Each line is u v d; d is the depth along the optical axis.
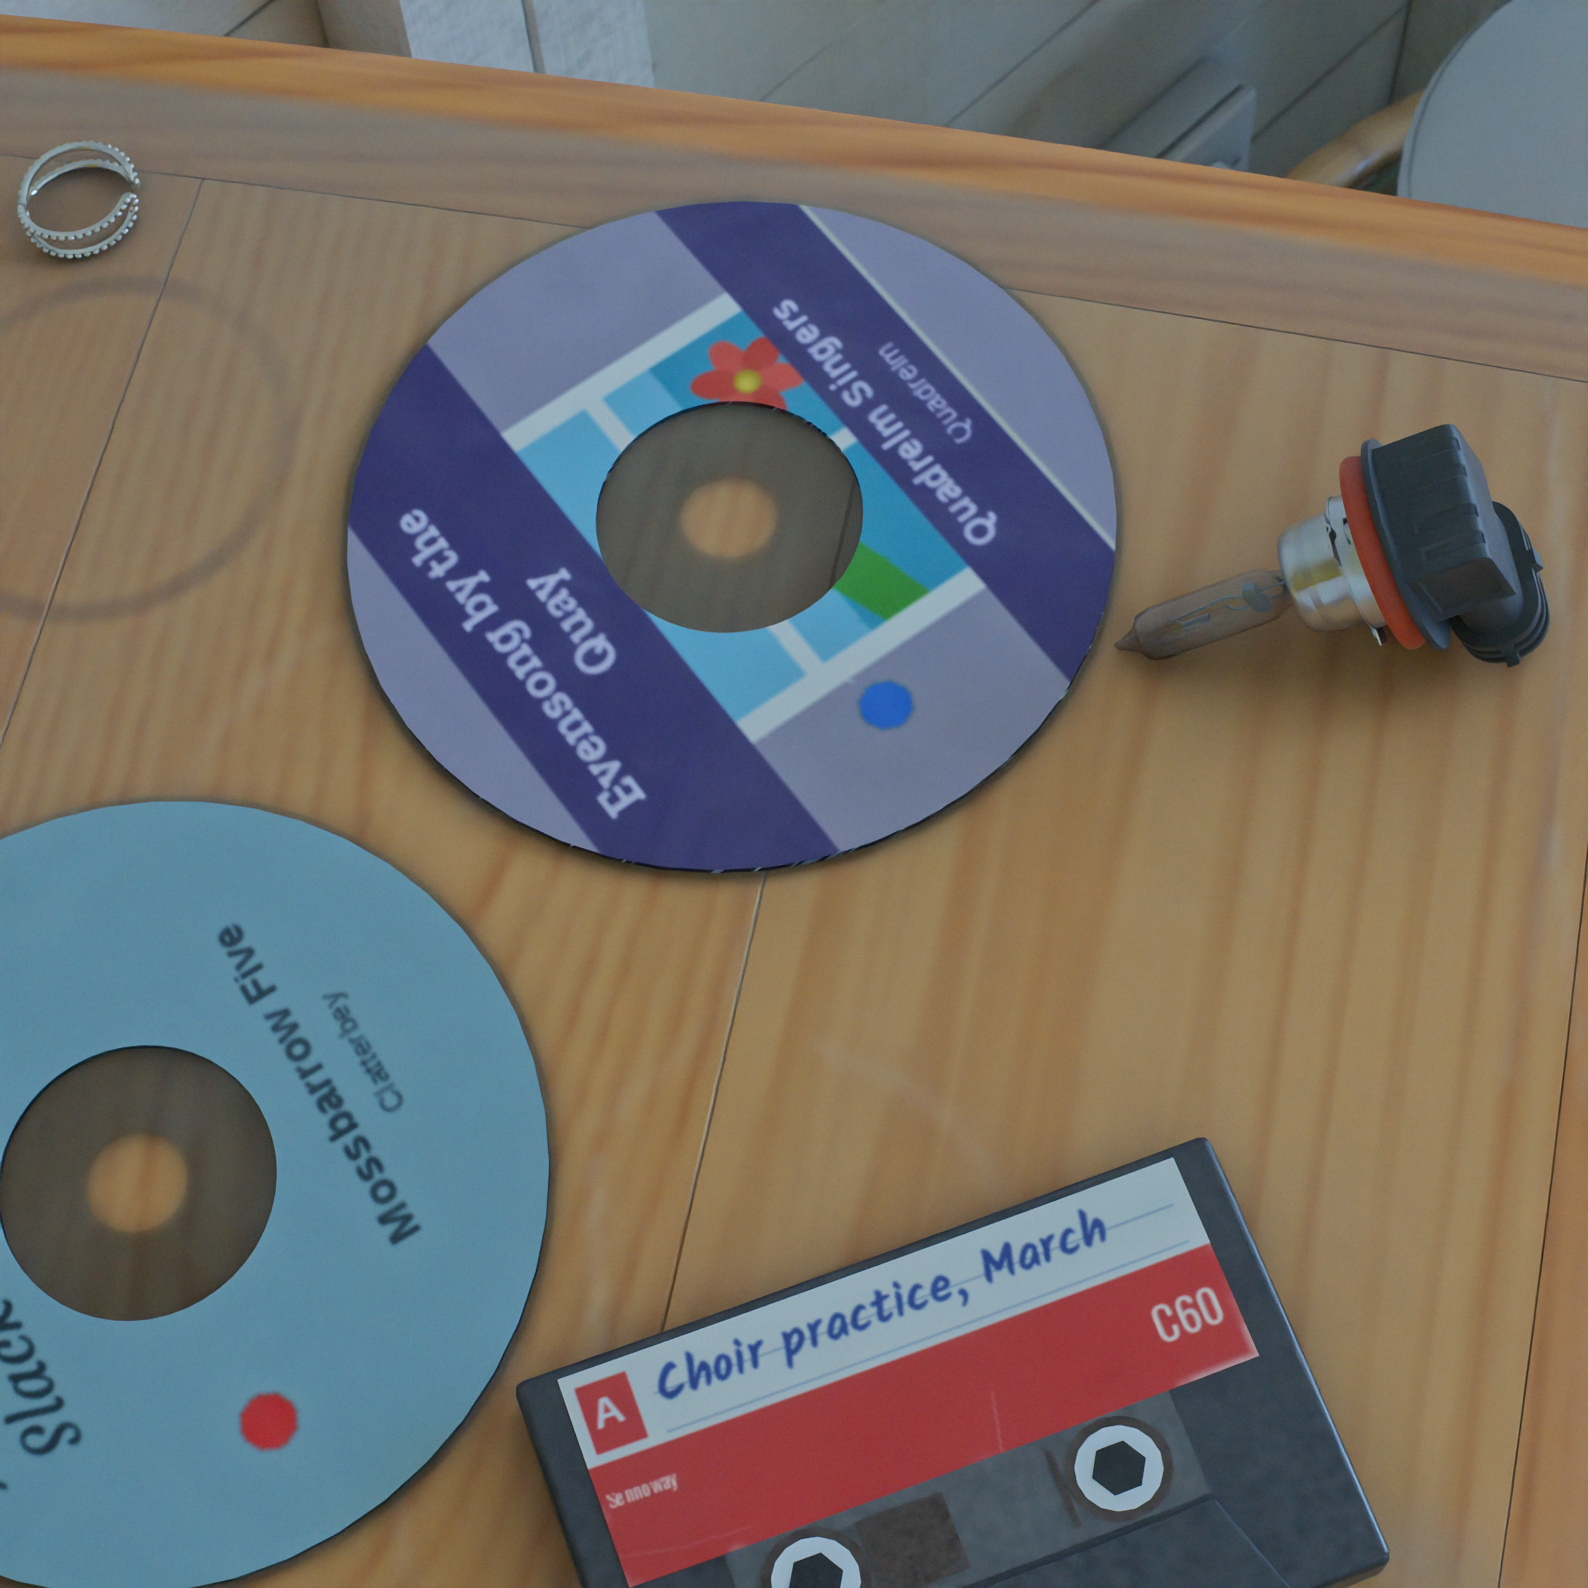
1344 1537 0.381
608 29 0.914
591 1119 0.420
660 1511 0.386
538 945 0.432
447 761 0.443
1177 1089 0.419
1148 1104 0.418
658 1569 0.383
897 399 0.466
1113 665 0.447
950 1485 0.386
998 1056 0.422
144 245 0.487
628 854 0.435
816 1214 0.413
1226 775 0.439
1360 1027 0.422
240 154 0.494
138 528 0.464
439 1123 0.419
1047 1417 0.390
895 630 0.449
